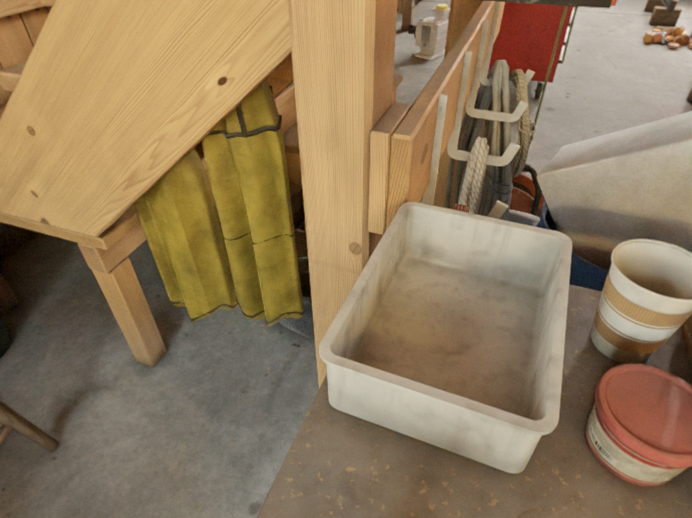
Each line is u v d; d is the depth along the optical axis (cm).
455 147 91.6
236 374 143.5
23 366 146.8
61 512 113.1
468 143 144.2
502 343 51.7
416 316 55.0
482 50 99.3
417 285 59.0
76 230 111.3
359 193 61.5
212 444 126.1
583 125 278.1
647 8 487.1
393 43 56.4
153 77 75.4
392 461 42.0
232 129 87.5
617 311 46.4
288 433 128.3
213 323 159.8
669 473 37.8
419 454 42.4
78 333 157.0
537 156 249.0
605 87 325.1
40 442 120.3
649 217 87.8
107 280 122.6
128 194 96.0
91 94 82.6
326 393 47.5
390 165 57.4
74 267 183.3
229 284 127.4
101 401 136.8
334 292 75.3
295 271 114.6
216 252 118.6
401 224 56.8
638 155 82.9
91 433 129.0
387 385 39.7
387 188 59.7
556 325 42.9
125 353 150.3
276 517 38.4
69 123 89.2
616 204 90.3
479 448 40.1
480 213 135.4
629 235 92.2
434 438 41.9
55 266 183.9
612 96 312.4
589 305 56.6
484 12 99.8
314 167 61.5
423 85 332.1
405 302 56.7
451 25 136.9
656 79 336.1
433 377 48.4
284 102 187.3
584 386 47.8
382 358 50.3
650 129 88.3
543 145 258.8
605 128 274.6
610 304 47.1
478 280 59.6
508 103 119.5
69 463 122.5
